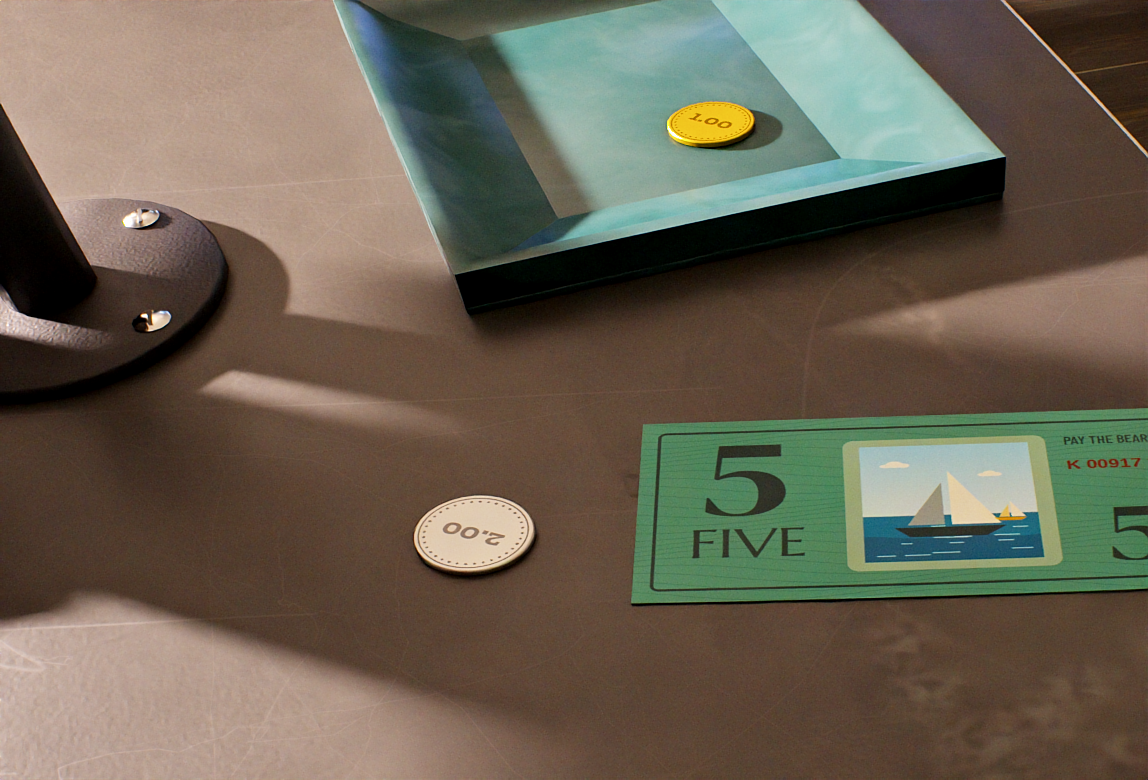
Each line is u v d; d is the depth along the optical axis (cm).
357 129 56.0
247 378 47.6
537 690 38.8
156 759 38.3
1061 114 52.8
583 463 43.9
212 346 48.8
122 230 52.3
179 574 42.5
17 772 38.3
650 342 46.9
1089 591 39.1
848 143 51.9
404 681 39.3
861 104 52.8
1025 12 211.7
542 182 52.2
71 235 48.9
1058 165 50.9
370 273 50.4
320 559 42.4
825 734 37.1
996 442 42.8
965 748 36.4
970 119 49.9
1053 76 54.4
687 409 44.9
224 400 47.0
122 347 48.2
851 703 37.6
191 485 44.7
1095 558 39.7
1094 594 39.1
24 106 59.7
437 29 59.1
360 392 46.7
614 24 58.5
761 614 39.7
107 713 39.4
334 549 42.6
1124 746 35.9
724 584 40.4
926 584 39.8
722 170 51.7
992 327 46.0
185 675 40.1
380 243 51.4
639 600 40.3
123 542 43.5
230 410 46.7
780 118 53.4
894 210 49.2
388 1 59.3
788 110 53.7
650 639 39.5
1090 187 50.0
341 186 53.8
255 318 49.5
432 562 41.6
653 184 51.5
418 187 50.2
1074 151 51.3
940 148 49.9
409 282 49.9
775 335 46.6
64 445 46.4
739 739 37.2
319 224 52.4
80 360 47.9
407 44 58.0
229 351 48.5
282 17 62.1
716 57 56.3
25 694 40.1
